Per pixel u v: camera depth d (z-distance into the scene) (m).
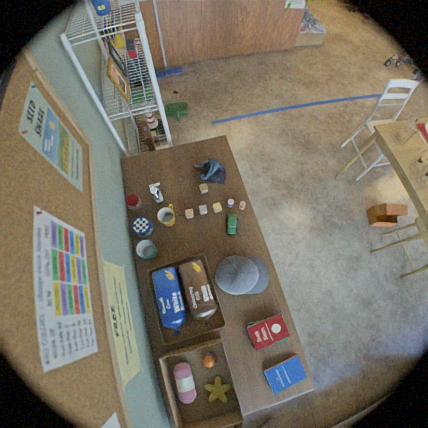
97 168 0.936
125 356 0.711
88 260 0.638
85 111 0.927
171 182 1.302
